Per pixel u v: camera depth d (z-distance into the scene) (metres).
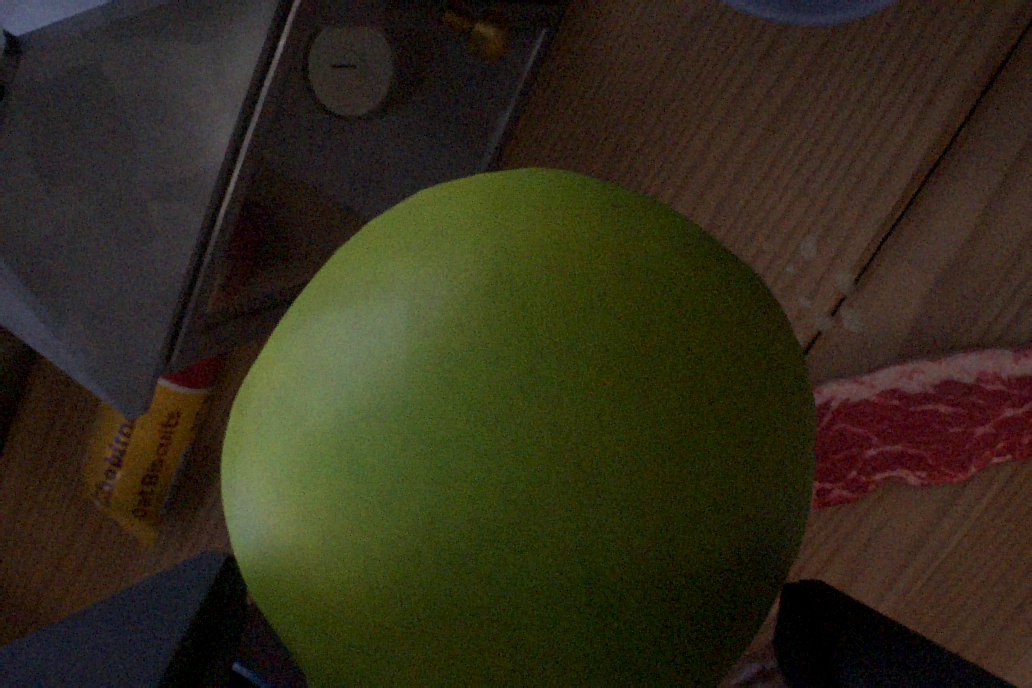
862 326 0.403
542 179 0.138
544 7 0.390
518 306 0.122
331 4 0.279
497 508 0.115
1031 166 0.371
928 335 0.395
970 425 0.385
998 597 0.403
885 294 0.398
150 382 0.292
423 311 0.122
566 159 0.430
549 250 0.126
